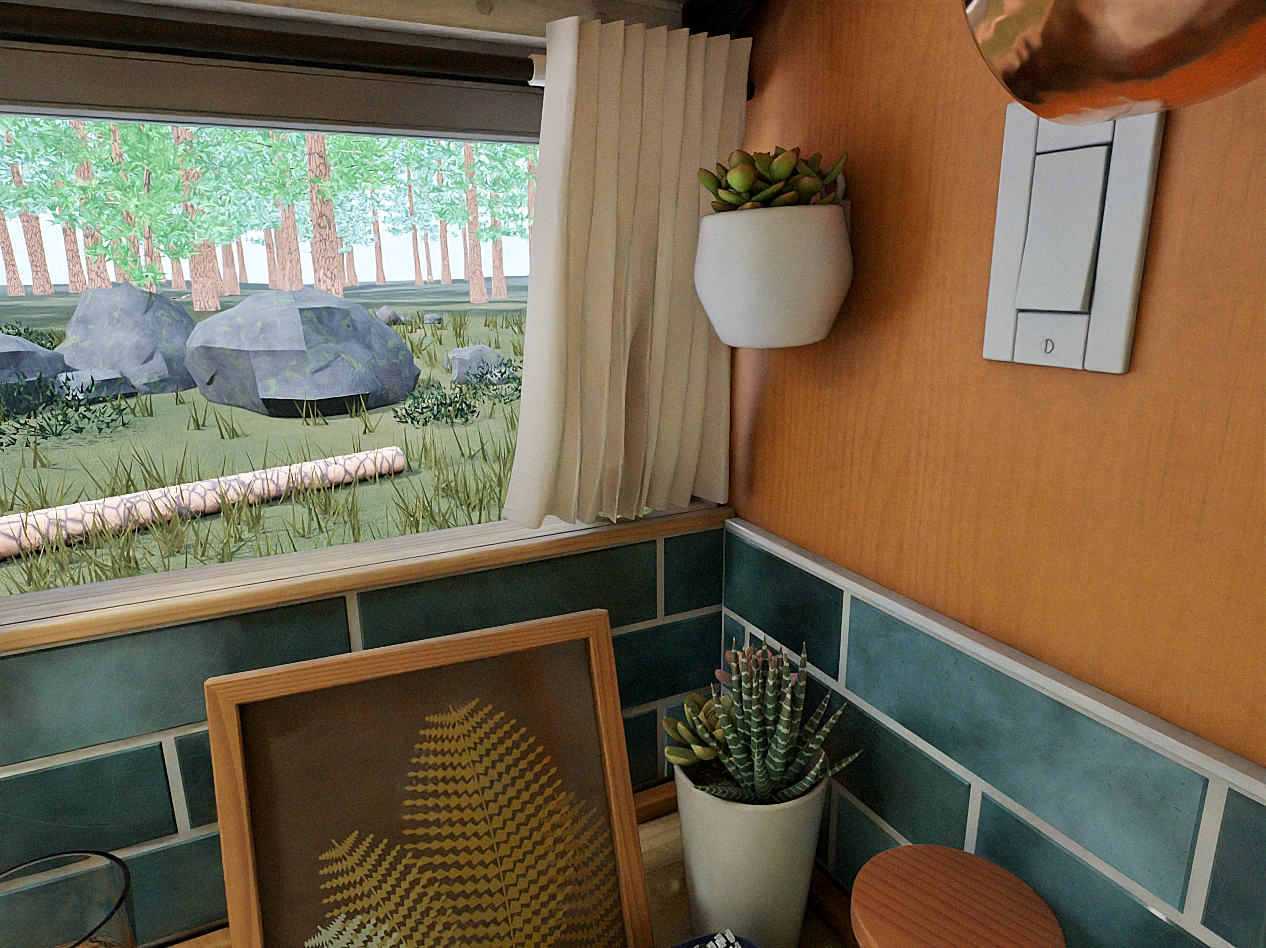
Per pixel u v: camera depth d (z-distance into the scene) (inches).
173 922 19.25
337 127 18.62
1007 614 15.53
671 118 18.40
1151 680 13.11
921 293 16.48
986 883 14.71
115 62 16.35
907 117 16.24
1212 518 11.96
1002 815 15.68
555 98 17.37
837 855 20.73
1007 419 14.98
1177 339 12.09
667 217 19.01
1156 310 12.32
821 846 21.31
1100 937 14.03
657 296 19.67
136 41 14.55
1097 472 13.51
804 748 17.84
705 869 18.44
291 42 15.50
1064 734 14.19
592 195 17.86
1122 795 13.33
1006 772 15.45
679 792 18.66
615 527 22.28
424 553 20.46
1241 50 7.23
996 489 15.40
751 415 22.60
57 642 16.72
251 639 18.60
